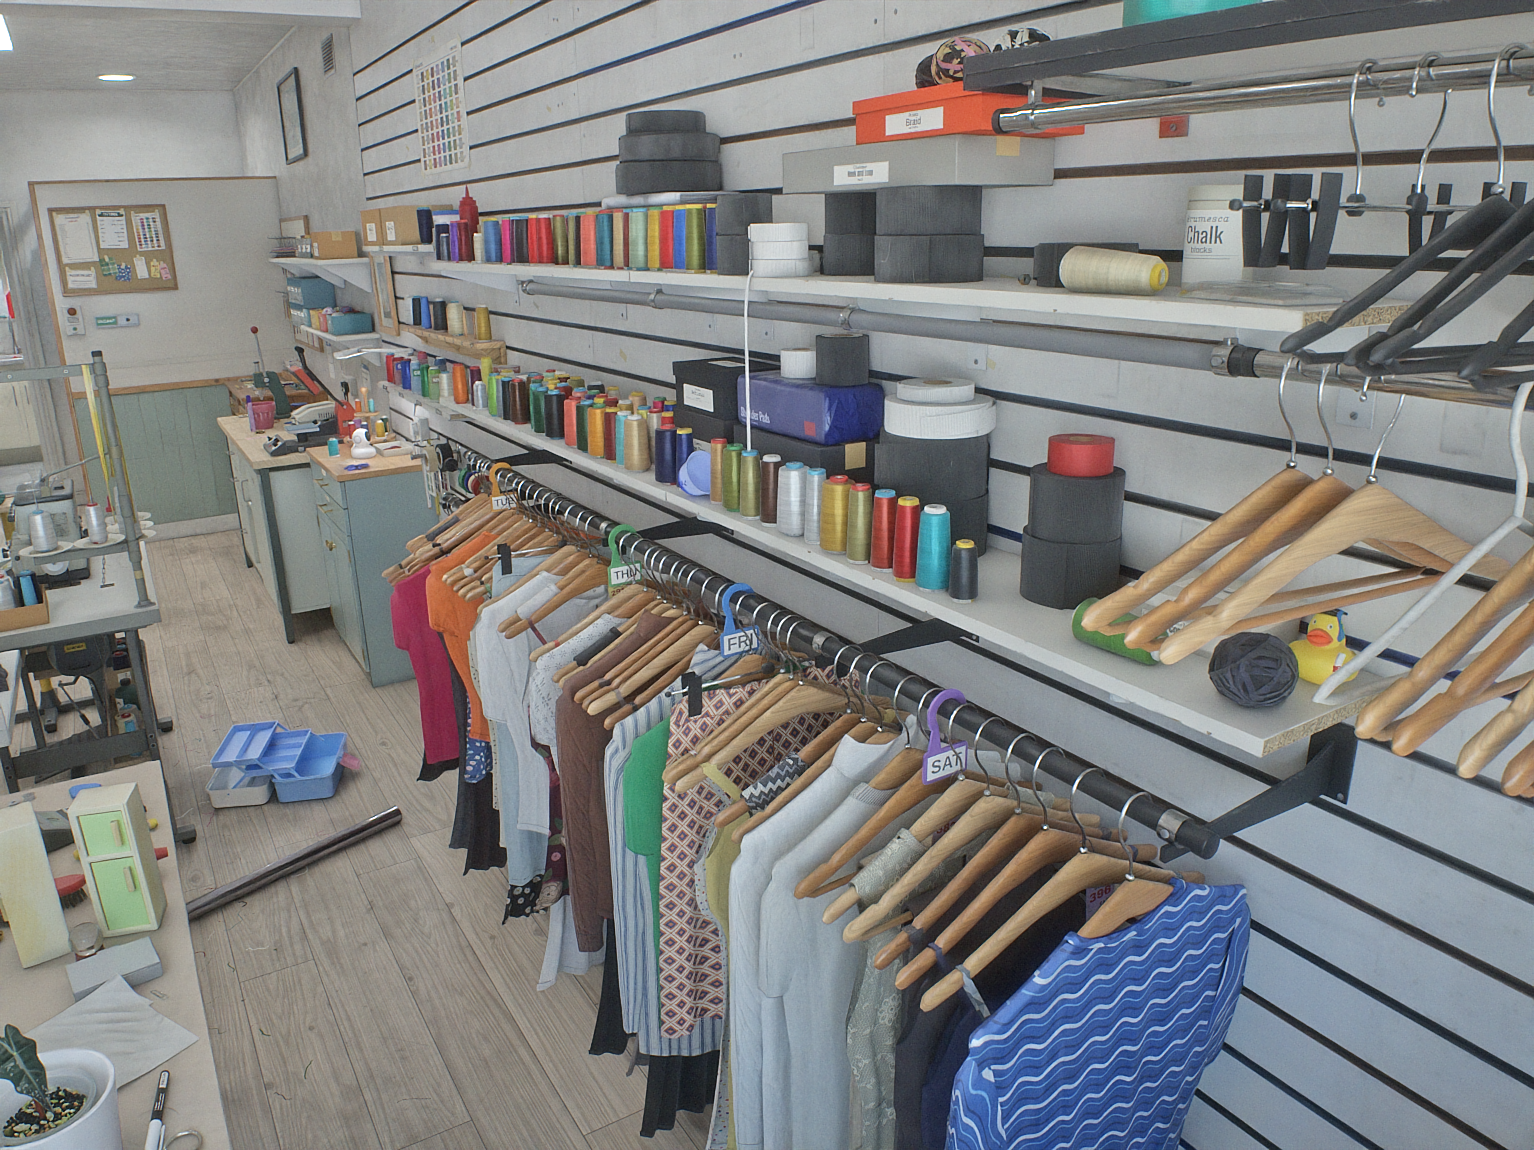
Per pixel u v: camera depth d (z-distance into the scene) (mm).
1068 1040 1128
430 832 3358
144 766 2019
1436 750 1098
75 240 6057
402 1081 2353
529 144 2904
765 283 1608
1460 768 640
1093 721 1512
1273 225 768
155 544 6618
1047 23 1359
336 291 5527
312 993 2635
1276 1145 1356
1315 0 811
